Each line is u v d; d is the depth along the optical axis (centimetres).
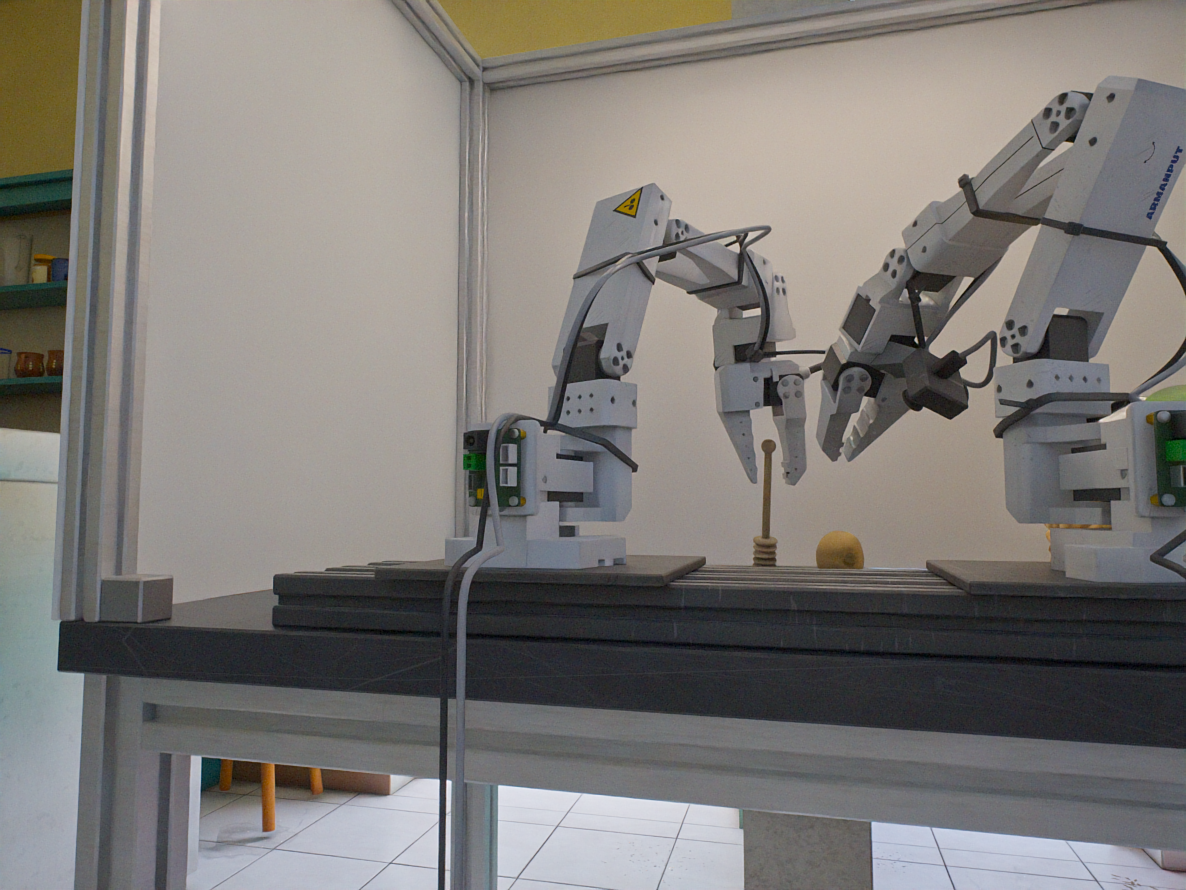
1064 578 38.2
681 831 213.5
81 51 53.4
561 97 109.2
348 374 82.3
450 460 104.6
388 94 91.3
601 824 218.2
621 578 41.1
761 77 102.2
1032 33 94.0
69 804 151.8
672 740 40.9
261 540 69.0
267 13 71.2
